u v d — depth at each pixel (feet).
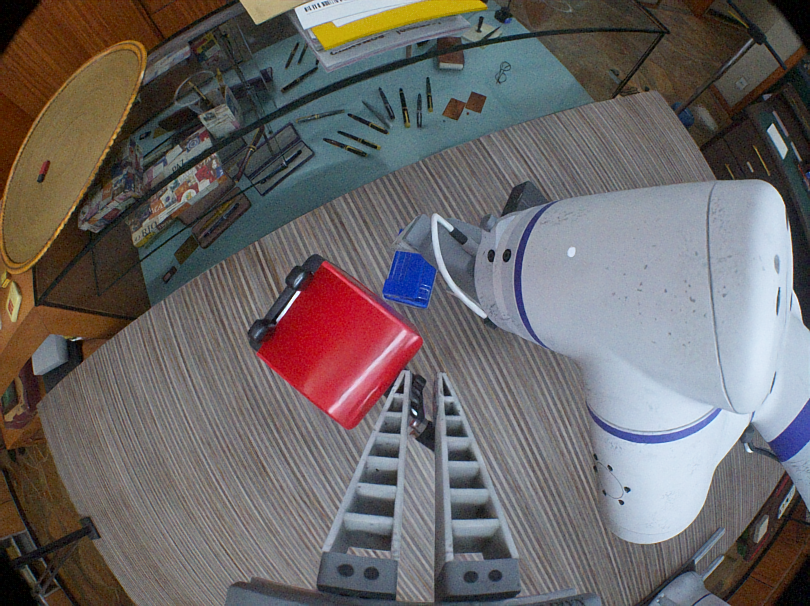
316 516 1.569
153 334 1.678
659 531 0.497
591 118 1.927
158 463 1.570
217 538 1.518
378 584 0.246
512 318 0.673
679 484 0.436
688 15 6.194
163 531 1.498
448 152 1.851
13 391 1.878
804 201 2.181
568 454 1.635
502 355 1.704
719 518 1.534
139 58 1.093
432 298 1.736
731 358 0.242
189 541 1.501
